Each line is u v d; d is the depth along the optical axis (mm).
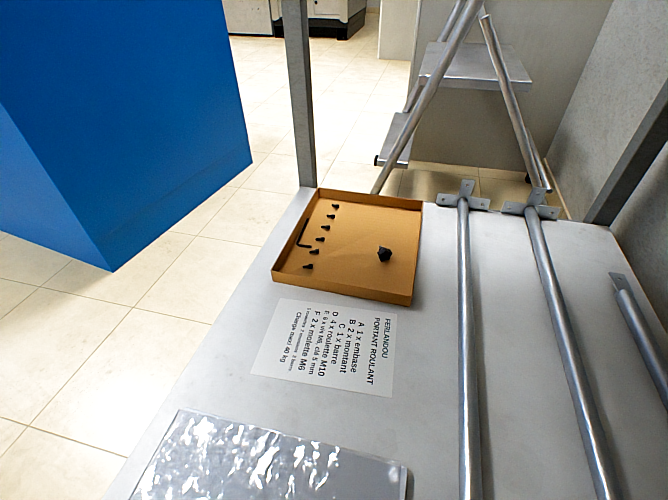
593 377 495
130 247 998
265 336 549
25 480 592
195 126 1105
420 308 591
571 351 496
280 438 425
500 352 526
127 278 952
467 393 451
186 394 480
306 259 681
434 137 1372
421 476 404
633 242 728
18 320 847
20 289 924
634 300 570
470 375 470
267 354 525
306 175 869
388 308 591
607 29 994
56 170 766
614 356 519
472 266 667
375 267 662
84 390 712
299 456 410
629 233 746
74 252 985
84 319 848
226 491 384
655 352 497
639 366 507
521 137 823
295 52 682
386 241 720
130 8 824
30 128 702
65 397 701
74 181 807
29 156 738
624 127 830
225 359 520
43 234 992
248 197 1254
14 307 878
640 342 519
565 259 679
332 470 399
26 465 610
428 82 798
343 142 1598
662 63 729
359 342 540
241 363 515
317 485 388
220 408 465
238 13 3352
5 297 903
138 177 961
